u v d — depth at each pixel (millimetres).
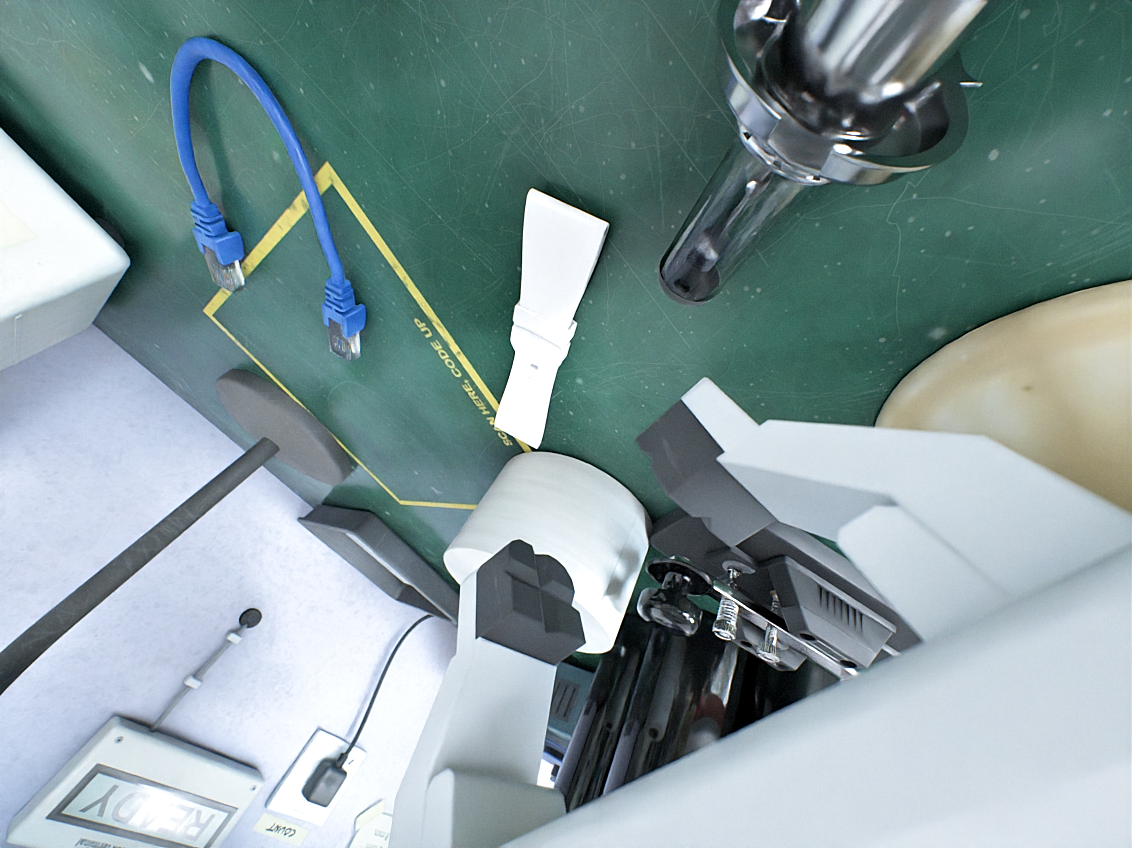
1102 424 78
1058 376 85
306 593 535
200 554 458
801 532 168
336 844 548
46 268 216
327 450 327
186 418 454
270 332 254
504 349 173
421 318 183
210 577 463
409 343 199
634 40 89
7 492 362
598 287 134
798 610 162
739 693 240
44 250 215
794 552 167
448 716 62
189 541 451
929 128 68
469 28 100
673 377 145
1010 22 67
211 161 172
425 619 631
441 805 53
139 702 417
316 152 145
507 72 103
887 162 58
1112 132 70
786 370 125
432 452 271
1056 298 87
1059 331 85
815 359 119
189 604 449
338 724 557
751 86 58
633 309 134
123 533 414
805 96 61
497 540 178
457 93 112
